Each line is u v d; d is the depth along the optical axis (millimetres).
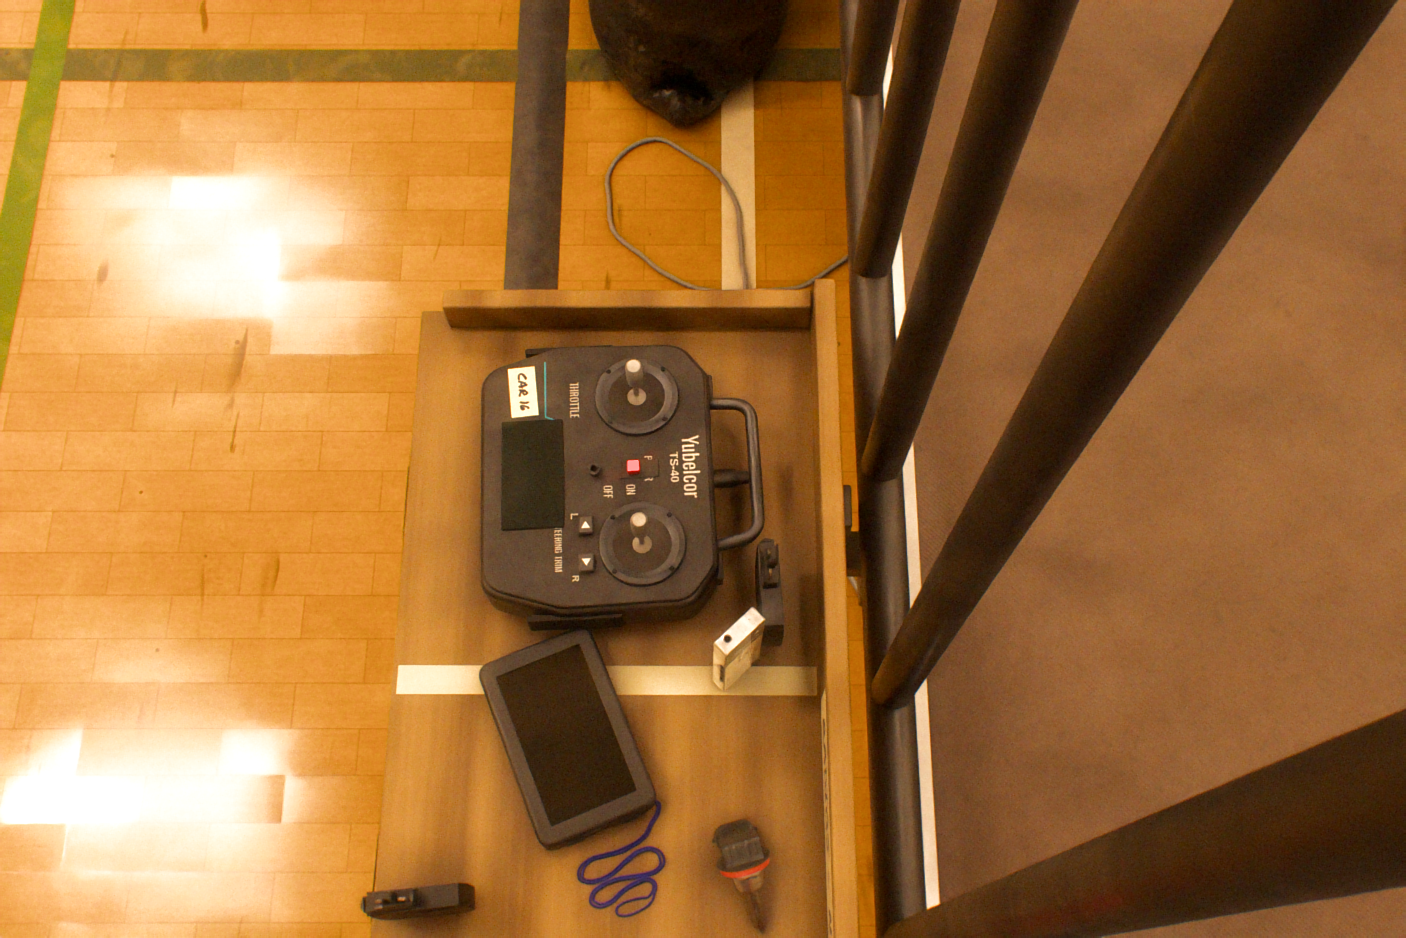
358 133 2140
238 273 2057
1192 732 1005
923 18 732
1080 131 1186
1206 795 312
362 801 1784
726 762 842
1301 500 1066
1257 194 325
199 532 1915
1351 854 242
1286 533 1057
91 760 1808
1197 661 1024
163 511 1927
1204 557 1051
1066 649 1028
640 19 1986
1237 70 289
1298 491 1069
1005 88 537
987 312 1126
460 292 924
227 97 2167
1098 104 1195
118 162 2127
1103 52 1214
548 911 813
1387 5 264
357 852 1762
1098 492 1071
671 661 865
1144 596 1041
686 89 2084
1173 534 1058
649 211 2085
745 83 2162
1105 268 375
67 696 1838
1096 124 1188
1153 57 1211
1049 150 1179
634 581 834
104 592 1887
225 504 1929
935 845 979
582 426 873
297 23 2214
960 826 984
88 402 1987
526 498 855
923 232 1153
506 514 852
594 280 2045
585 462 865
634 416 874
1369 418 1089
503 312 926
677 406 876
